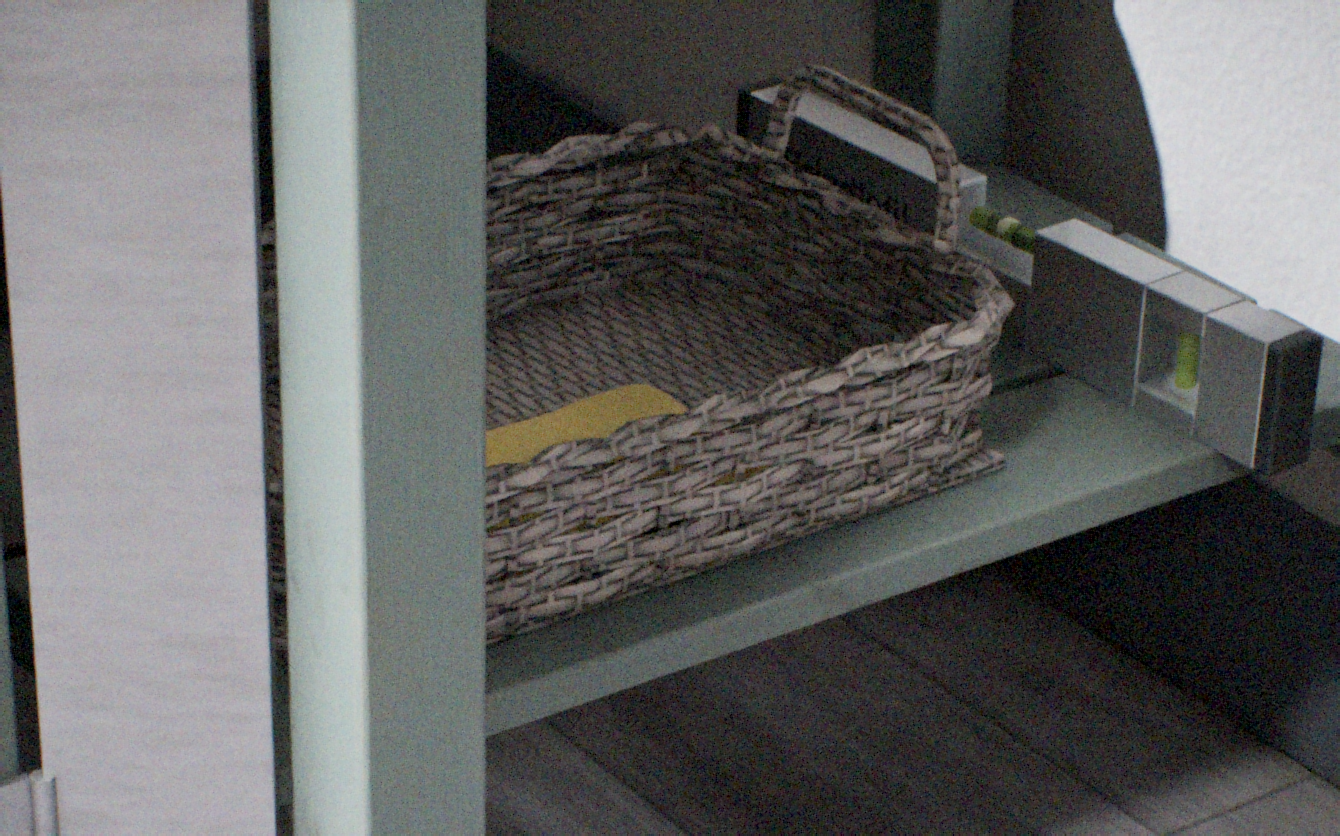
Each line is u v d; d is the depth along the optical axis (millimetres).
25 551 1235
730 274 1432
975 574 1650
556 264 1384
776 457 1216
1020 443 1312
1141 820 1477
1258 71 1429
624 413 1289
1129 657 1589
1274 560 1492
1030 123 1553
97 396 975
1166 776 1506
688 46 1750
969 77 1511
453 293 950
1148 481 1297
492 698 1155
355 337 938
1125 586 1577
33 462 985
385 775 1009
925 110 1511
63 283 959
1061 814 1479
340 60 902
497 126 1906
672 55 1763
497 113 1902
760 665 1576
